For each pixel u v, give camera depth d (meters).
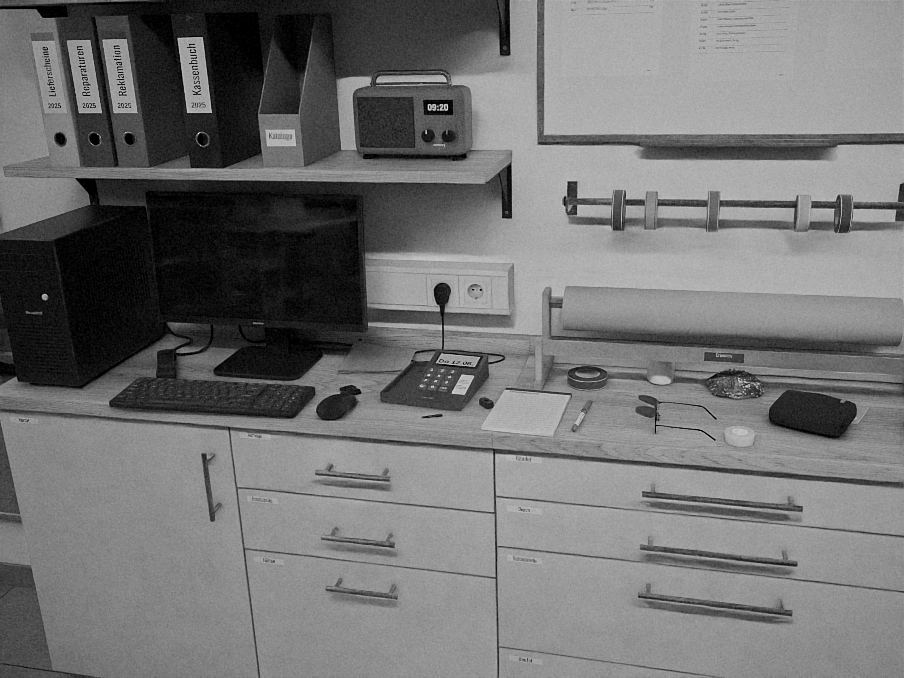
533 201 2.164
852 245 2.022
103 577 2.287
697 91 1.983
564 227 2.166
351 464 1.997
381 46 2.131
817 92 1.927
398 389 2.063
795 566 1.772
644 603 1.932
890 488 1.720
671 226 2.105
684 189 2.070
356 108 2.028
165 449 2.108
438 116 1.974
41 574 2.335
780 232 2.050
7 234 2.102
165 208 2.186
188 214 2.175
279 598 2.171
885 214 1.985
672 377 2.069
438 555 2.020
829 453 1.737
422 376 2.076
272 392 2.047
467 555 2.001
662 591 1.912
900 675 1.842
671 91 1.996
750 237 2.070
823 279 2.061
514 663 2.066
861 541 1.769
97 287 2.196
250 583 2.178
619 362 2.175
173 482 2.134
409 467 1.964
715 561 1.859
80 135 2.069
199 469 2.103
